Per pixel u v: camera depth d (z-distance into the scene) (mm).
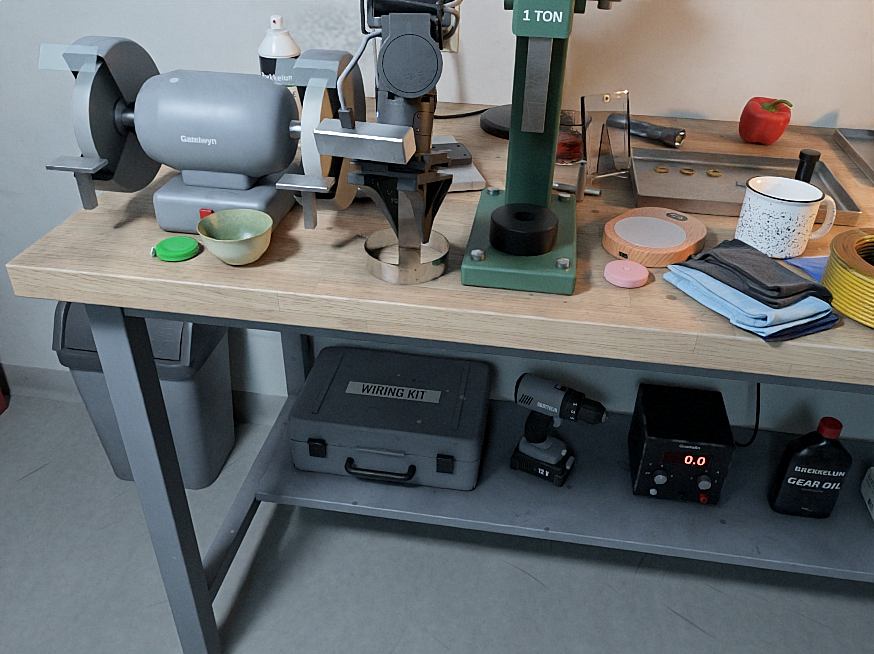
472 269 835
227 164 896
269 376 1912
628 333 791
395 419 1499
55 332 1582
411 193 728
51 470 1835
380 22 697
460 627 1493
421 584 1578
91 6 1462
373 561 1625
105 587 1554
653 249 891
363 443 1492
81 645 1442
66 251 899
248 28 1438
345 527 1703
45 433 1947
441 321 819
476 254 841
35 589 1546
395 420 1496
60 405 2043
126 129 945
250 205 905
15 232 1787
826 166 1138
